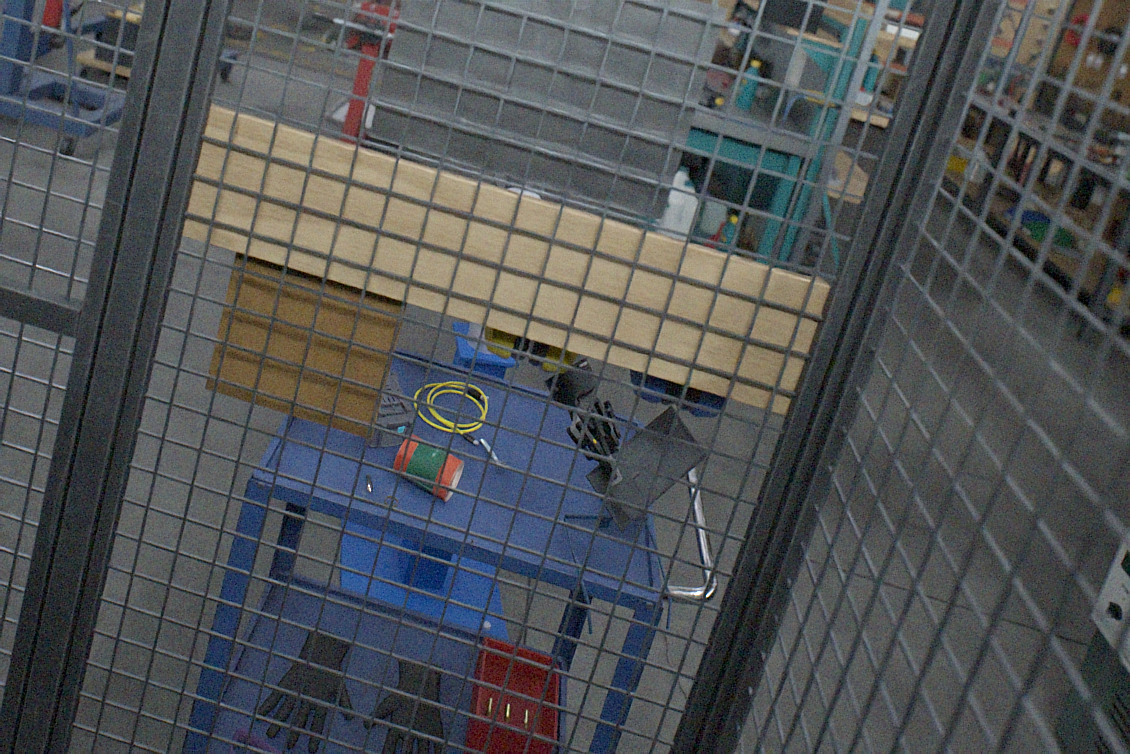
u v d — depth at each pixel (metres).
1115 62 0.669
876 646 2.235
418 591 1.078
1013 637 2.398
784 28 3.661
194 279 3.042
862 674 2.135
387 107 0.997
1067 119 6.843
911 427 3.363
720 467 2.794
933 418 3.478
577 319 1.024
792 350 0.997
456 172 4.727
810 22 3.644
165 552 1.948
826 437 0.967
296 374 1.100
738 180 4.865
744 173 4.946
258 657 1.561
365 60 4.083
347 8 0.982
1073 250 5.560
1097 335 4.911
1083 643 2.450
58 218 3.194
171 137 1.003
